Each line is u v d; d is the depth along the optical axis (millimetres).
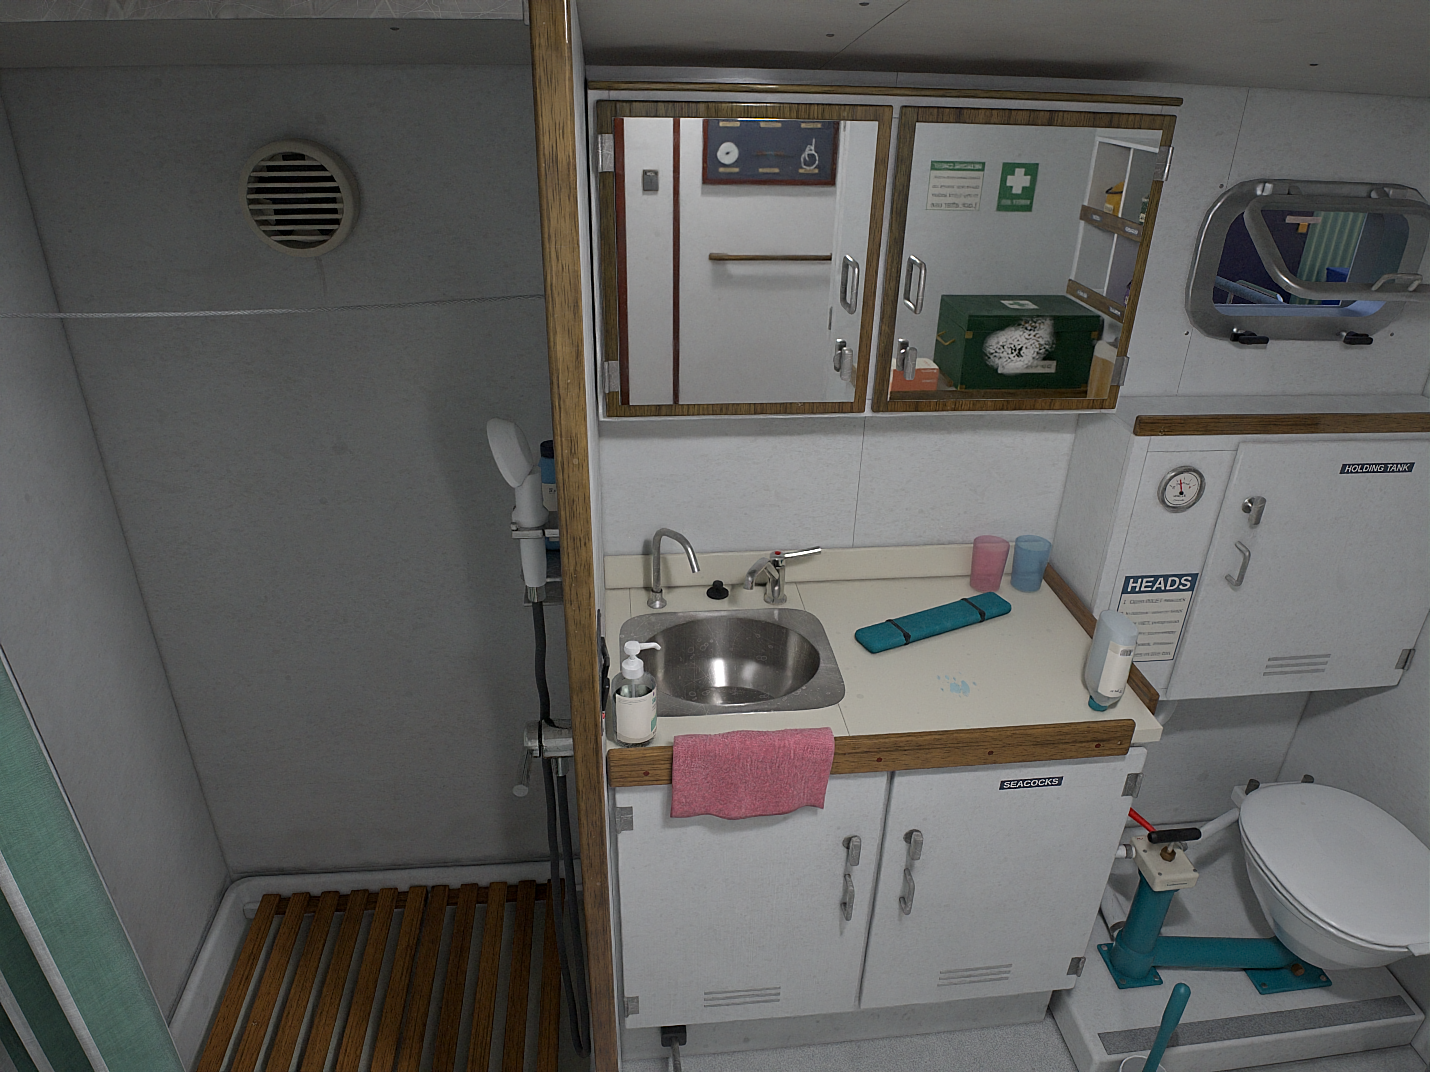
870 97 1355
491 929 2049
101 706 1620
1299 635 1845
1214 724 2237
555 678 1969
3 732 960
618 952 1649
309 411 1651
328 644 1873
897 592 1879
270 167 1457
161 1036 1214
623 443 1744
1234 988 1941
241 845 2089
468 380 1657
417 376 1644
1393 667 1916
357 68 1413
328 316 1580
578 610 952
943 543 1918
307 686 1913
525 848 2180
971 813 1558
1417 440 1673
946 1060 1902
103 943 1113
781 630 1766
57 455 1511
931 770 1503
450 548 1804
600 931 1170
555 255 789
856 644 1713
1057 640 1737
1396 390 1867
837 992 1734
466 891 2140
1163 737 2237
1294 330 1766
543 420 1706
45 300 1485
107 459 1650
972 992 1783
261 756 1982
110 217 1469
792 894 1599
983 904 1668
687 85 1317
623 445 1745
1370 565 1784
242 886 2099
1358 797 1917
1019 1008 1952
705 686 1805
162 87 1394
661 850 1520
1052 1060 1902
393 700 1951
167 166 1445
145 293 1529
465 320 1609
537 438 1721
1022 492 1883
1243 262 6290
